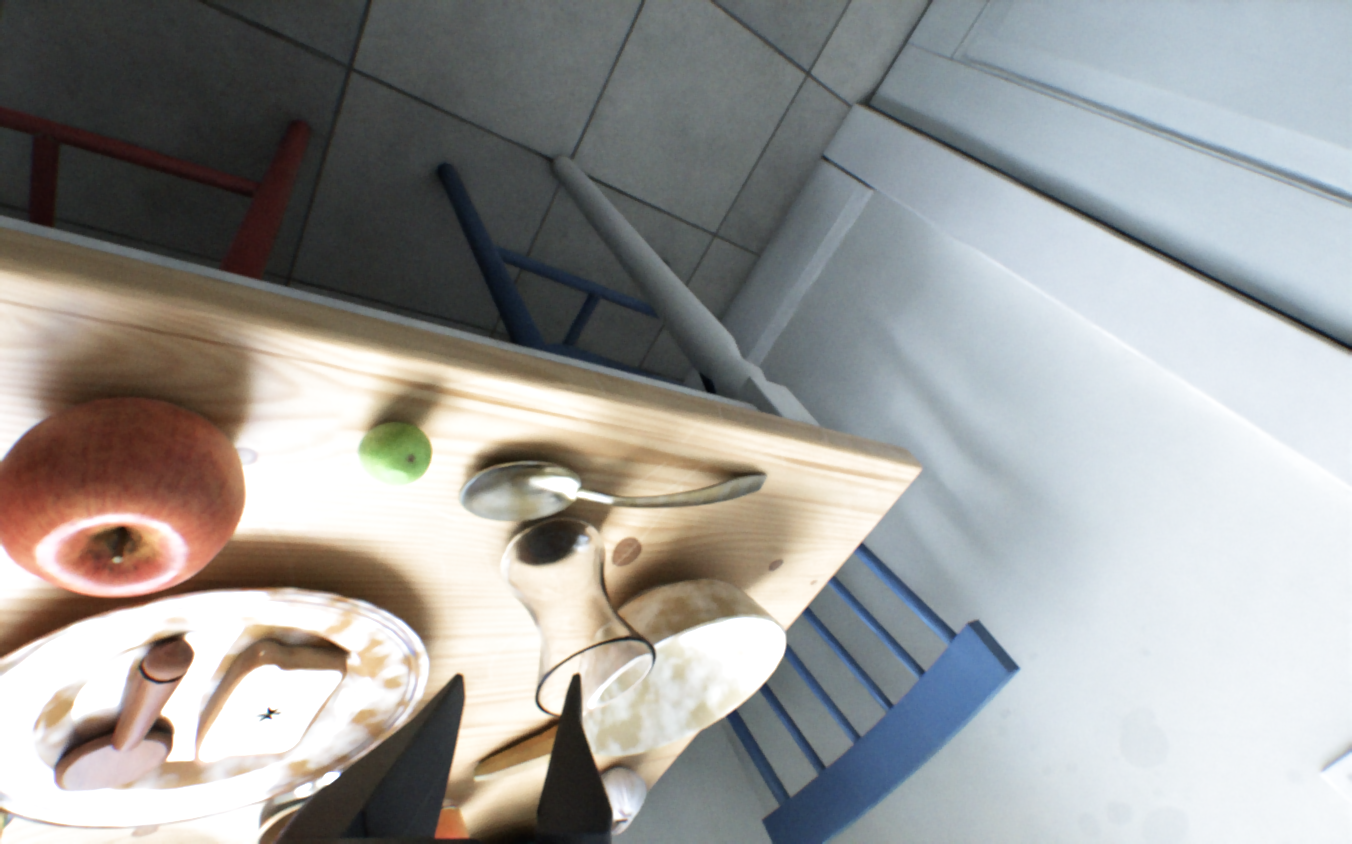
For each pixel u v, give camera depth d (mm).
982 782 811
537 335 713
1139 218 779
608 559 404
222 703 312
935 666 700
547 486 337
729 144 1079
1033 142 895
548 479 335
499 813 565
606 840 181
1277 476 645
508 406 299
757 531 458
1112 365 775
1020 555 821
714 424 369
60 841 349
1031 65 921
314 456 271
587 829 181
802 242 1175
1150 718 692
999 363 881
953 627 871
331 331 246
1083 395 794
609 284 1148
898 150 1039
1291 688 613
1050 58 898
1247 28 726
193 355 226
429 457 271
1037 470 822
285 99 786
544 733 496
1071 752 742
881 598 961
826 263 1148
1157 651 697
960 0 1023
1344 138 648
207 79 744
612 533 389
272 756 364
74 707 291
